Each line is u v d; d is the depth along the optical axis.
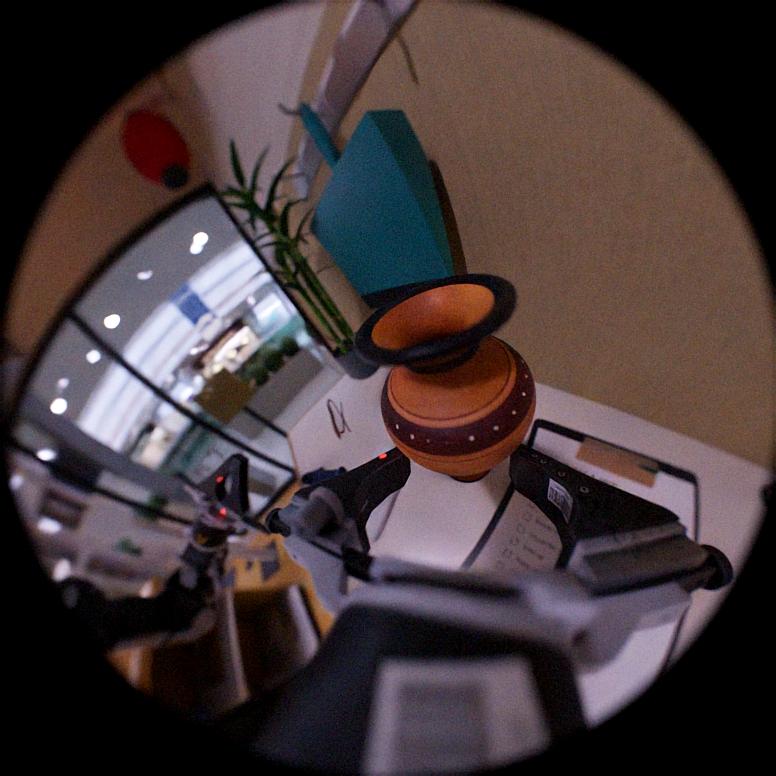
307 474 0.289
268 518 0.059
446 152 0.091
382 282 0.254
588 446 0.127
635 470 0.083
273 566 0.870
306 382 2.938
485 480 0.181
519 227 0.111
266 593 0.541
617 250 0.062
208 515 0.131
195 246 1.698
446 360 0.067
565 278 0.113
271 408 2.633
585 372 0.154
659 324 0.061
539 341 0.185
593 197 0.051
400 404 0.093
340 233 0.203
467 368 0.072
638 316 0.075
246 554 0.755
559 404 0.188
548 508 0.056
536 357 0.204
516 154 0.063
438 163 0.104
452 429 0.072
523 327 0.191
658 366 0.075
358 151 0.084
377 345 0.069
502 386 0.071
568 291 0.118
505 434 0.066
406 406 0.090
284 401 2.760
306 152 0.146
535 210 0.090
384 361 0.055
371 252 0.206
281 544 1.011
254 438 2.541
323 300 0.363
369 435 0.319
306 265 0.276
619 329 0.096
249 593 0.463
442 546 0.150
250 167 0.222
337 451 0.326
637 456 0.087
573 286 0.111
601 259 0.077
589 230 0.070
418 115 0.069
